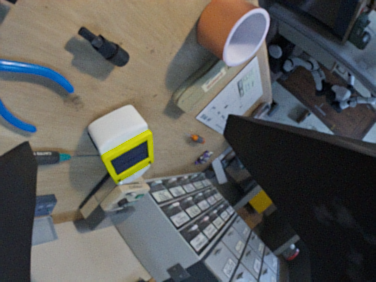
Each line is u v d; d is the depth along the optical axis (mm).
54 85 168
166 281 424
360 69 1329
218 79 334
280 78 3721
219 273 394
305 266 886
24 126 164
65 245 353
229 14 198
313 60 2234
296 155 53
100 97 222
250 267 500
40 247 303
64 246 349
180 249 420
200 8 211
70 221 414
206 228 523
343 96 2068
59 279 280
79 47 158
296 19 1635
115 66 204
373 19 1256
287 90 3628
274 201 63
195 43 256
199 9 211
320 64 3368
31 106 164
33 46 126
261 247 670
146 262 454
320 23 1457
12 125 159
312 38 1582
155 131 367
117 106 253
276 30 2223
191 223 510
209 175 1246
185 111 346
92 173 329
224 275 398
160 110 326
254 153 67
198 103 354
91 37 146
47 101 174
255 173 69
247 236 668
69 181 298
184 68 283
